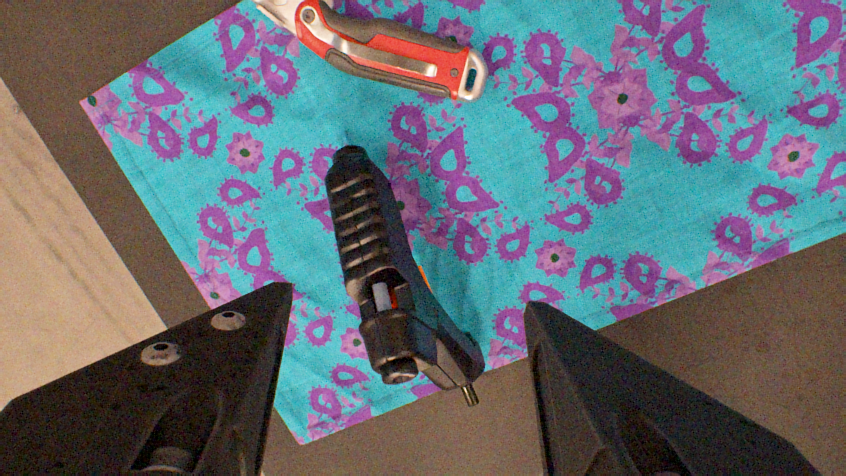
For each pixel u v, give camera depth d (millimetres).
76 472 72
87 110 380
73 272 1482
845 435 390
